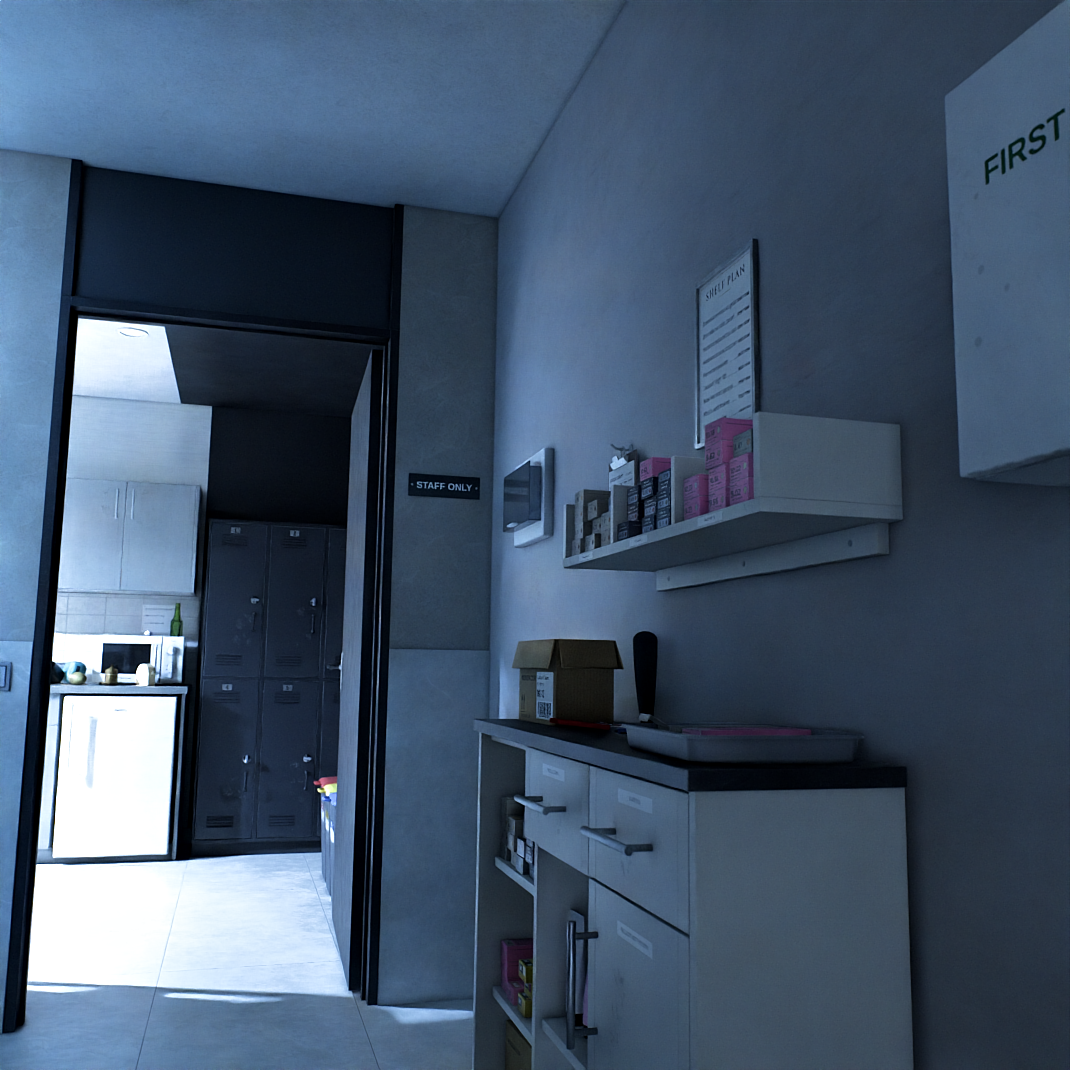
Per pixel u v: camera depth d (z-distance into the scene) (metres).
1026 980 1.050
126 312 3.182
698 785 1.152
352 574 3.919
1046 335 0.894
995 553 1.124
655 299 2.118
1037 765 1.050
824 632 1.444
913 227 1.295
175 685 5.501
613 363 2.345
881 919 1.202
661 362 2.070
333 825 4.344
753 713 1.629
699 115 1.951
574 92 2.751
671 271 2.044
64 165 3.172
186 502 5.832
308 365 5.349
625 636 2.185
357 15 2.458
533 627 2.869
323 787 4.816
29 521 3.020
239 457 6.238
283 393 5.912
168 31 2.531
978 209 0.987
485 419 3.451
